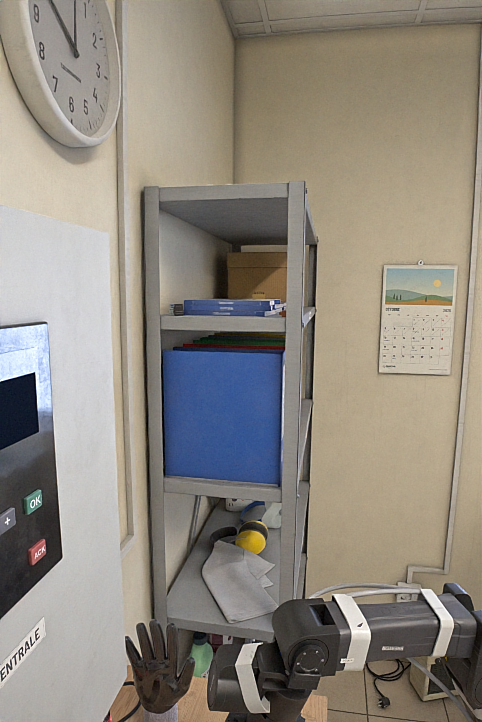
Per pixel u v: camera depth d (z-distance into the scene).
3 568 0.342
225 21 1.765
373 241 1.961
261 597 1.273
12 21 0.568
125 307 0.970
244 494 1.106
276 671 0.525
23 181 0.647
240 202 1.044
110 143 0.898
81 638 0.471
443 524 2.082
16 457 0.354
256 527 1.533
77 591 0.462
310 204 1.986
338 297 2.023
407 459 2.070
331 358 2.067
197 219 1.292
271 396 1.078
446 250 1.912
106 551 0.524
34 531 0.380
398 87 1.852
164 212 1.208
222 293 1.898
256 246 2.055
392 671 2.086
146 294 1.074
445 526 2.082
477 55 1.779
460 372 1.973
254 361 1.073
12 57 0.590
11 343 0.345
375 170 1.917
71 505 0.448
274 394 1.076
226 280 1.961
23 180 0.647
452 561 2.099
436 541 2.100
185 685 0.836
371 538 2.155
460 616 0.557
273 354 1.062
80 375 0.458
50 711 0.414
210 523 1.703
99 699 0.512
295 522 1.088
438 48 1.802
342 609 0.557
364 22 1.799
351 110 1.899
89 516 0.484
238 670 0.519
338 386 2.080
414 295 1.952
